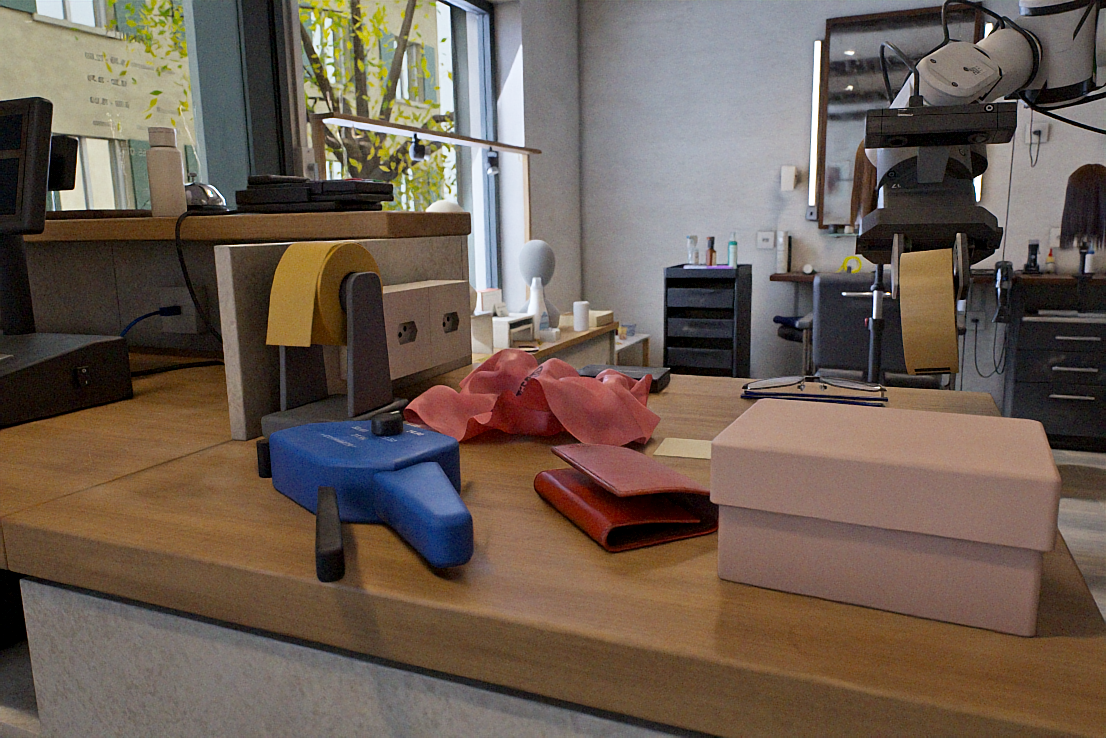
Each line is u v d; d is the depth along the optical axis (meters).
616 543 0.455
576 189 4.663
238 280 0.680
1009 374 3.849
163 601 0.474
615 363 3.981
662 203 4.545
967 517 0.349
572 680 0.370
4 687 0.653
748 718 0.339
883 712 0.315
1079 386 3.608
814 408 0.461
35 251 1.345
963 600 0.359
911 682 0.319
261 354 0.709
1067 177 3.765
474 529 0.488
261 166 2.374
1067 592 0.392
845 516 0.373
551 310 3.578
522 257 3.537
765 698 0.334
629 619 0.374
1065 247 3.508
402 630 0.405
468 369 1.027
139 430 0.745
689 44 4.341
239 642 0.461
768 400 0.483
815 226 4.242
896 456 0.366
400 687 0.419
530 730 0.390
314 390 0.740
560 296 4.525
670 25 4.364
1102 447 3.664
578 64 4.593
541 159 4.193
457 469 0.533
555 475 0.531
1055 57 0.945
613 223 4.679
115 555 0.484
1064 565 0.423
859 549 0.377
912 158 0.780
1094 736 0.287
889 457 0.364
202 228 0.980
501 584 0.413
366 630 0.415
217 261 0.676
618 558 0.442
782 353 4.421
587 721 0.376
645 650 0.352
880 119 0.736
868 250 0.784
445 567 0.415
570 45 4.471
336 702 0.439
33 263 1.352
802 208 4.253
